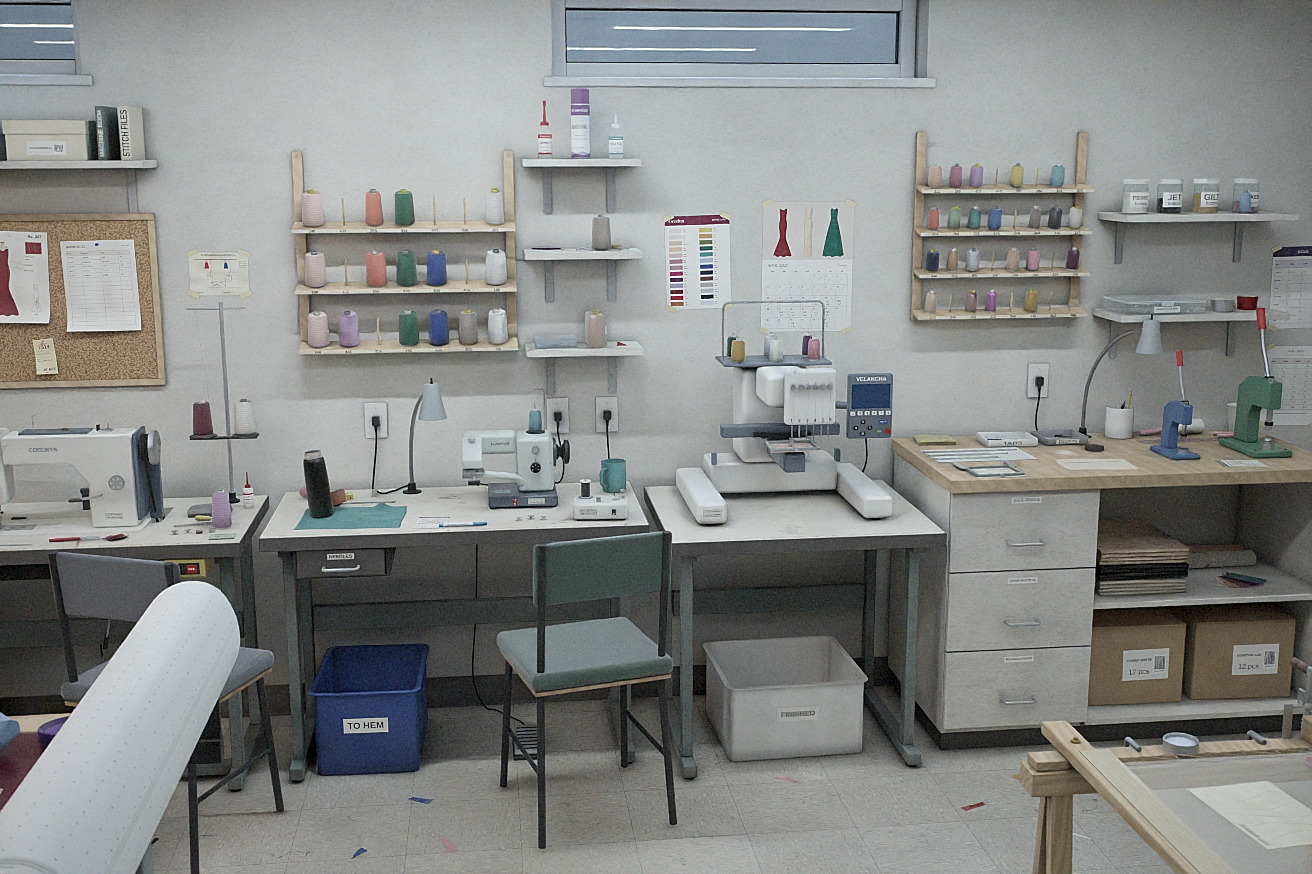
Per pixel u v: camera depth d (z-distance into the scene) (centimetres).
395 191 444.1
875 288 469.0
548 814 400.0
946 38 456.3
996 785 417.6
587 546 368.7
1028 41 459.7
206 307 443.7
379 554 406.7
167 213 436.9
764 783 419.3
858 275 467.4
